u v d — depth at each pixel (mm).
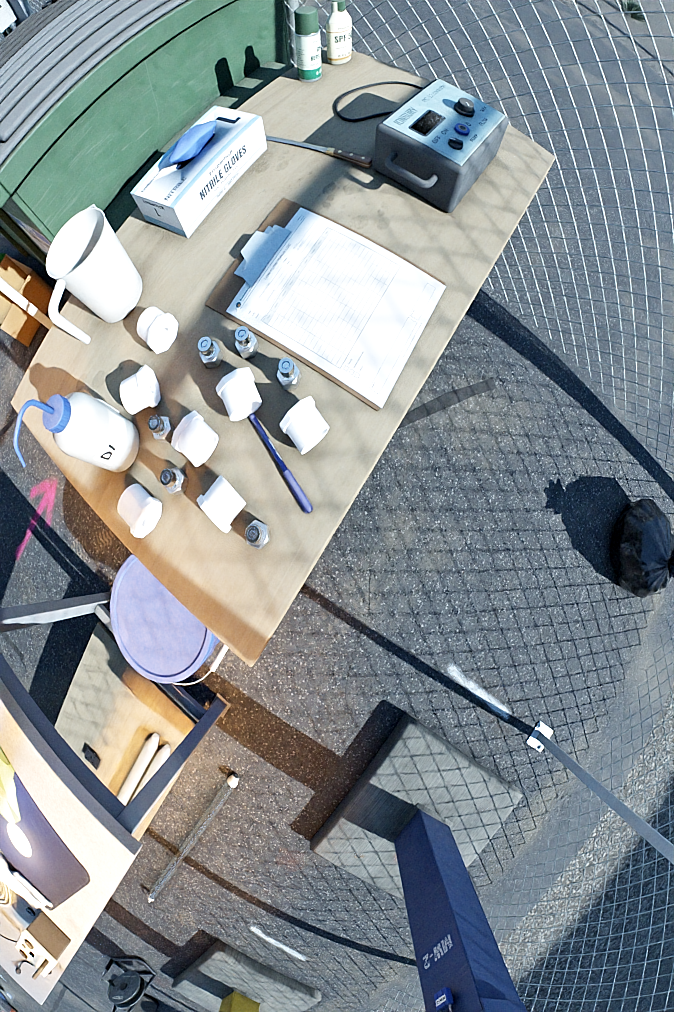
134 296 522
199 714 1081
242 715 1225
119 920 1135
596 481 1269
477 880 1153
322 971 1117
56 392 531
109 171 597
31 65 348
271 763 1211
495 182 552
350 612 1248
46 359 537
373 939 1135
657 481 1266
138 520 463
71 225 399
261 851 1181
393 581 1254
